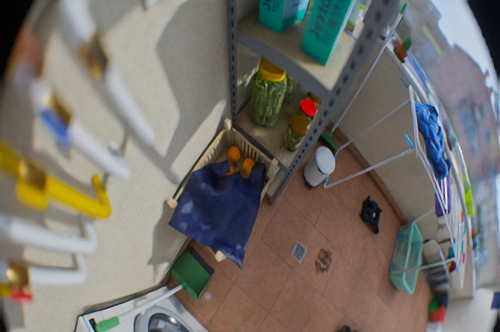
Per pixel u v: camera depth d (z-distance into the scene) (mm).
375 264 1177
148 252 638
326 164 1037
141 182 416
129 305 549
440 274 860
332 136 1427
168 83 328
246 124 774
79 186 201
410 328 993
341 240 1211
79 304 255
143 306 469
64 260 184
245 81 671
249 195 726
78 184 197
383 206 1313
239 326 1028
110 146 248
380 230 1254
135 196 414
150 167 427
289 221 1219
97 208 182
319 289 1116
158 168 466
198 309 1034
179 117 439
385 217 1289
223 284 1090
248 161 758
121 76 200
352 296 1108
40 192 59
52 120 51
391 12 100
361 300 1099
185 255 1109
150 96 299
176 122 438
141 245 558
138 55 209
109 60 101
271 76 528
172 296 998
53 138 103
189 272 1085
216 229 661
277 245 1175
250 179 717
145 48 214
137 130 207
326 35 278
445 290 845
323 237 1208
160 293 886
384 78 701
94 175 233
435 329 721
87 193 230
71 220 196
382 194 1343
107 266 380
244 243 690
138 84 250
